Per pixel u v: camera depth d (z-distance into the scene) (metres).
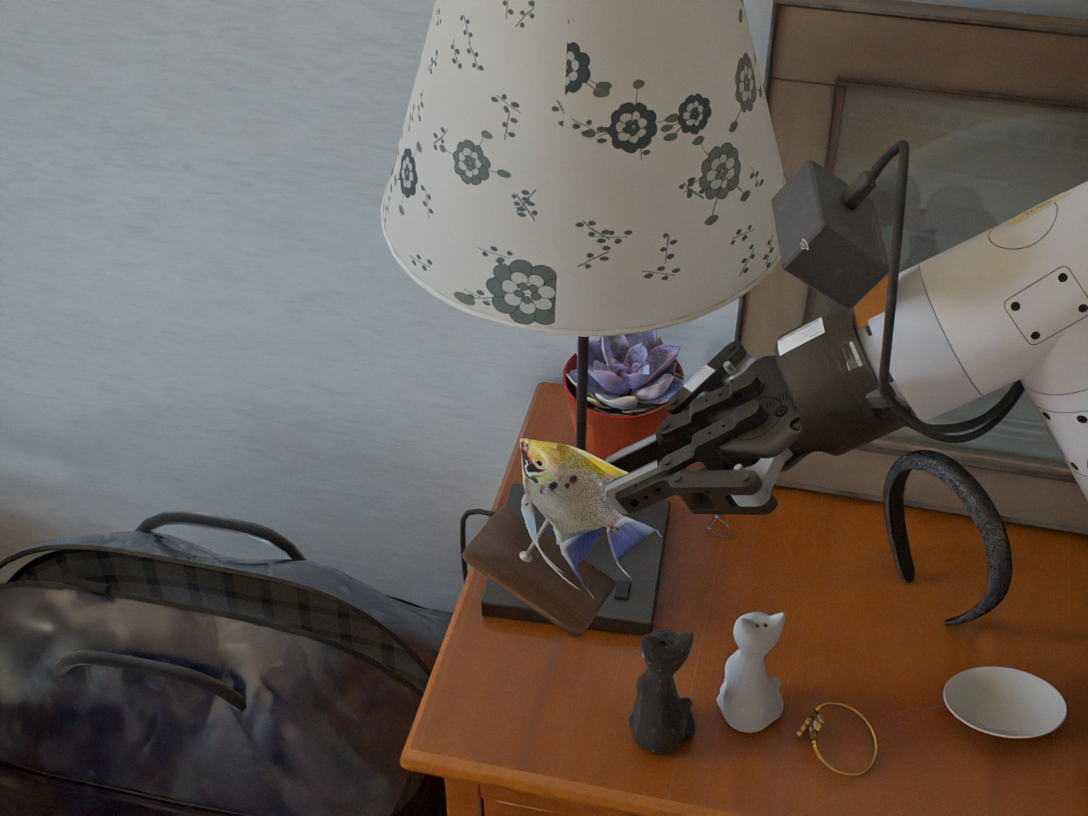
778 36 1.161
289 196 1.415
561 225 0.928
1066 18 1.128
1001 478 1.312
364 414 1.584
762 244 0.991
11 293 1.587
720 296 0.974
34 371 1.659
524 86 0.897
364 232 1.423
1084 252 0.770
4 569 1.920
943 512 1.342
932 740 1.174
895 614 1.265
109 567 1.649
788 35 1.159
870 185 0.785
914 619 1.261
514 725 1.188
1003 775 1.151
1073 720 1.187
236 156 1.399
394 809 1.414
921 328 0.803
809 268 0.773
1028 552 1.314
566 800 1.162
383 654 1.642
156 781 1.410
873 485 1.345
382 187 1.383
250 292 1.507
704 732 1.182
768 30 1.194
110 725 1.400
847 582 1.291
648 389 1.332
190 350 1.581
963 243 0.819
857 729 1.182
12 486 1.803
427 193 0.972
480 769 1.163
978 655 1.234
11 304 1.598
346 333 1.514
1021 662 1.228
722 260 0.966
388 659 1.645
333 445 1.626
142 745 1.401
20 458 1.765
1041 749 1.167
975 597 1.278
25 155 1.458
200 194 1.439
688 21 0.891
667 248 0.942
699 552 1.318
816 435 0.836
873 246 0.779
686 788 1.145
